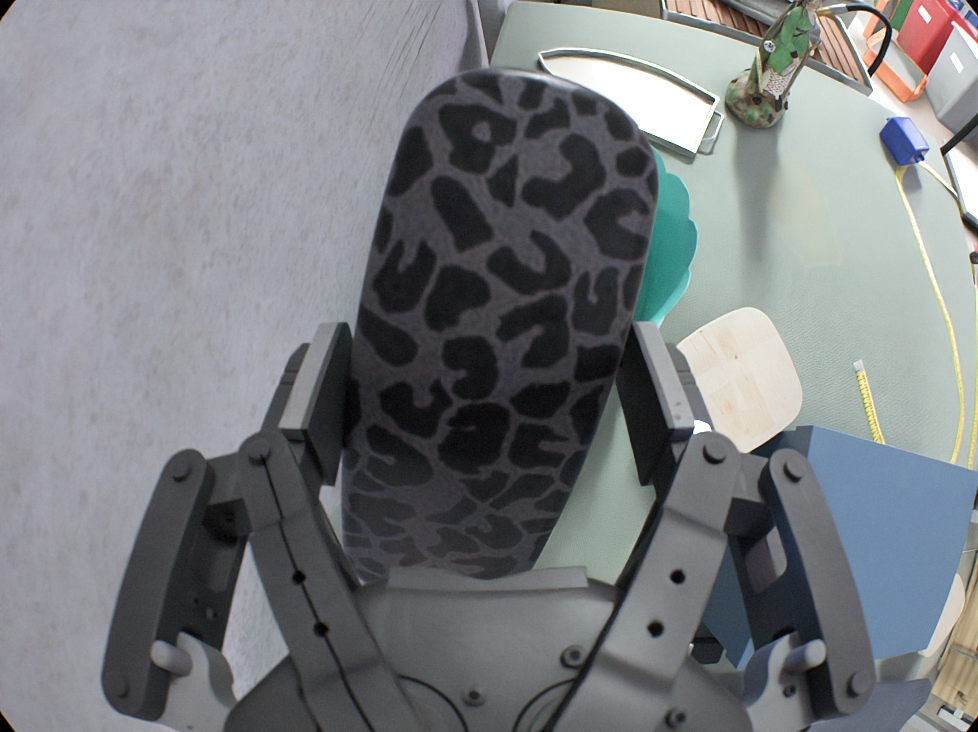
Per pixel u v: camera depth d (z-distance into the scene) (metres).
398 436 0.100
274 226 0.251
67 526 0.114
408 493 0.106
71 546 0.114
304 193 0.274
